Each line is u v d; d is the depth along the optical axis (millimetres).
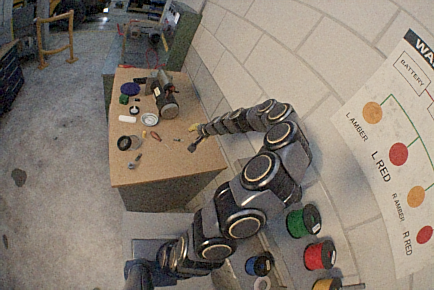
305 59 431
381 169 264
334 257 319
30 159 912
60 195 991
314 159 455
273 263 603
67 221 913
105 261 912
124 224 472
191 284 439
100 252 937
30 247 502
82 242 895
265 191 153
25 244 474
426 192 130
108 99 1261
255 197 155
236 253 594
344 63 323
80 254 818
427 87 113
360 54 271
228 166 863
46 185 936
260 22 555
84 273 732
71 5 1781
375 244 245
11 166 693
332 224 389
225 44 783
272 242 369
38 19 736
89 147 1420
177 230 552
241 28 659
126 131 702
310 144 464
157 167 678
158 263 313
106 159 1461
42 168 979
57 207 915
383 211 245
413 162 177
